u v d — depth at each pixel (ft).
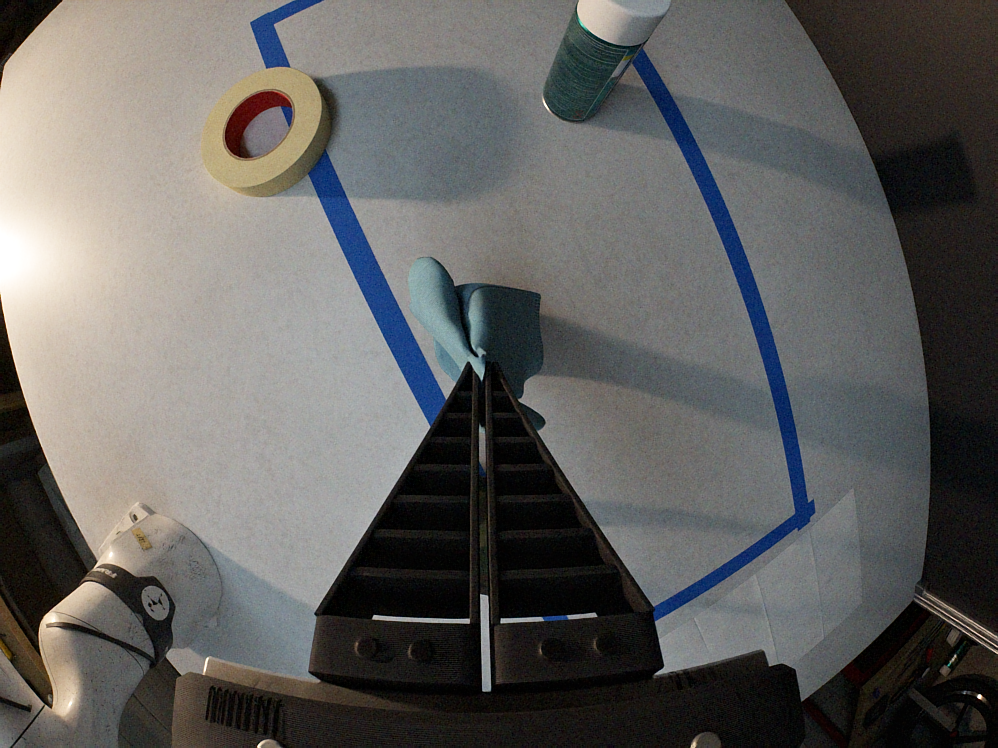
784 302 1.439
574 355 1.370
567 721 0.178
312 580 1.370
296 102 1.045
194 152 1.118
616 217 1.326
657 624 1.564
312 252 1.232
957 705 2.396
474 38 1.184
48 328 1.098
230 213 1.175
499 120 1.241
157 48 0.997
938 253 1.276
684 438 1.455
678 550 1.519
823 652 1.798
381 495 1.358
